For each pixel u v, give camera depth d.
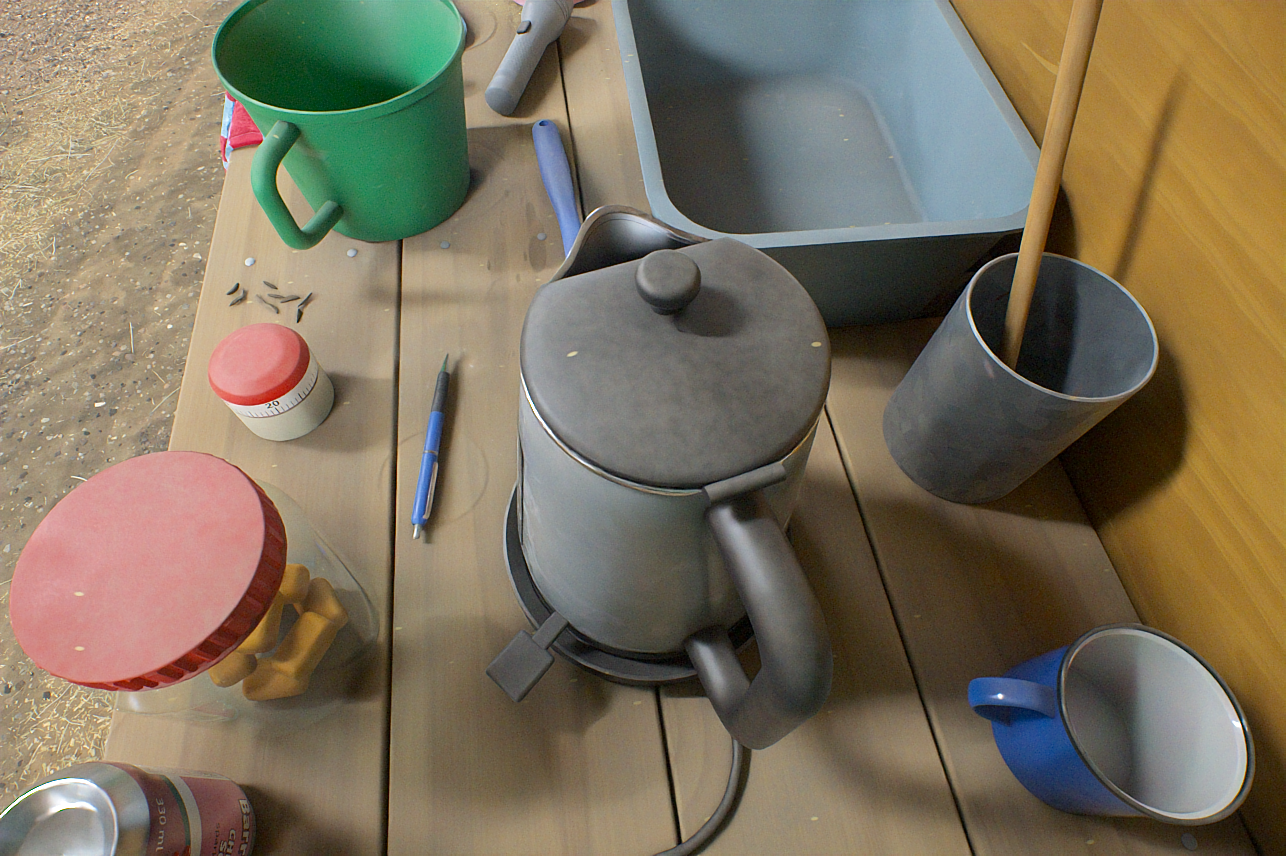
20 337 1.591
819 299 0.490
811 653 0.221
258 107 0.447
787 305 0.264
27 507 1.387
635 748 0.386
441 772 0.377
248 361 0.433
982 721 0.398
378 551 0.438
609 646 0.382
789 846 0.364
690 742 0.388
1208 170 0.361
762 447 0.235
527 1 0.681
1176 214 0.382
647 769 0.381
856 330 0.537
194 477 0.296
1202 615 0.393
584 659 0.387
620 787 0.376
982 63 0.506
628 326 0.254
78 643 0.261
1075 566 0.446
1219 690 0.336
